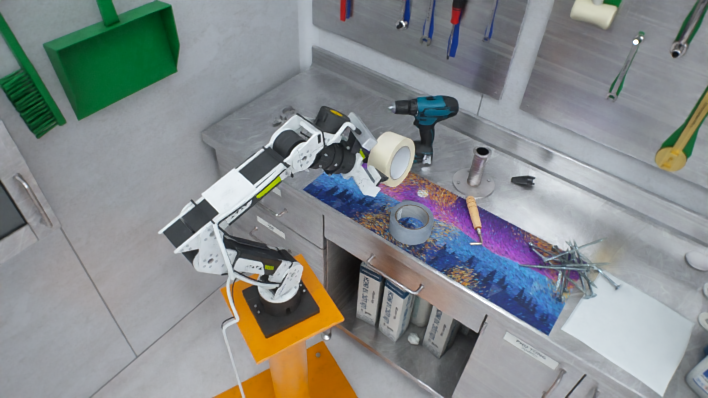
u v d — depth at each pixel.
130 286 1.616
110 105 1.249
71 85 1.048
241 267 0.938
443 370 1.735
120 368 1.767
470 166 1.454
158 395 1.821
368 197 1.340
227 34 1.457
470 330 1.844
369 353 1.983
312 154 0.898
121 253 1.516
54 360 1.488
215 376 1.884
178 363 1.914
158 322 1.827
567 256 1.185
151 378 1.865
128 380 1.826
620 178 1.326
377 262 1.361
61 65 1.012
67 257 1.355
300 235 1.555
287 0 1.596
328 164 0.959
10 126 1.068
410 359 1.759
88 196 1.321
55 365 1.500
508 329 1.171
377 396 1.859
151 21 1.190
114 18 1.071
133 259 1.570
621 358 1.033
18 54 0.969
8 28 0.933
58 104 1.135
